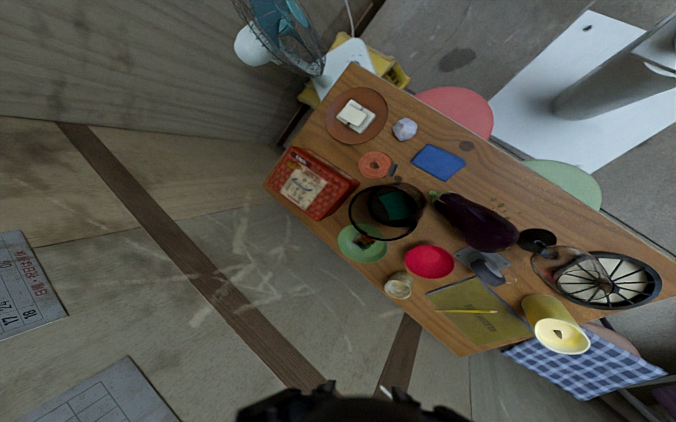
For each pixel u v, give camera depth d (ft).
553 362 2.120
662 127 2.231
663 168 2.325
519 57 2.637
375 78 1.827
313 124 2.201
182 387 1.050
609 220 1.391
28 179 1.441
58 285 1.108
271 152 4.040
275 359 1.364
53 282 1.107
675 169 2.287
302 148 2.155
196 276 1.528
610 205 2.598
